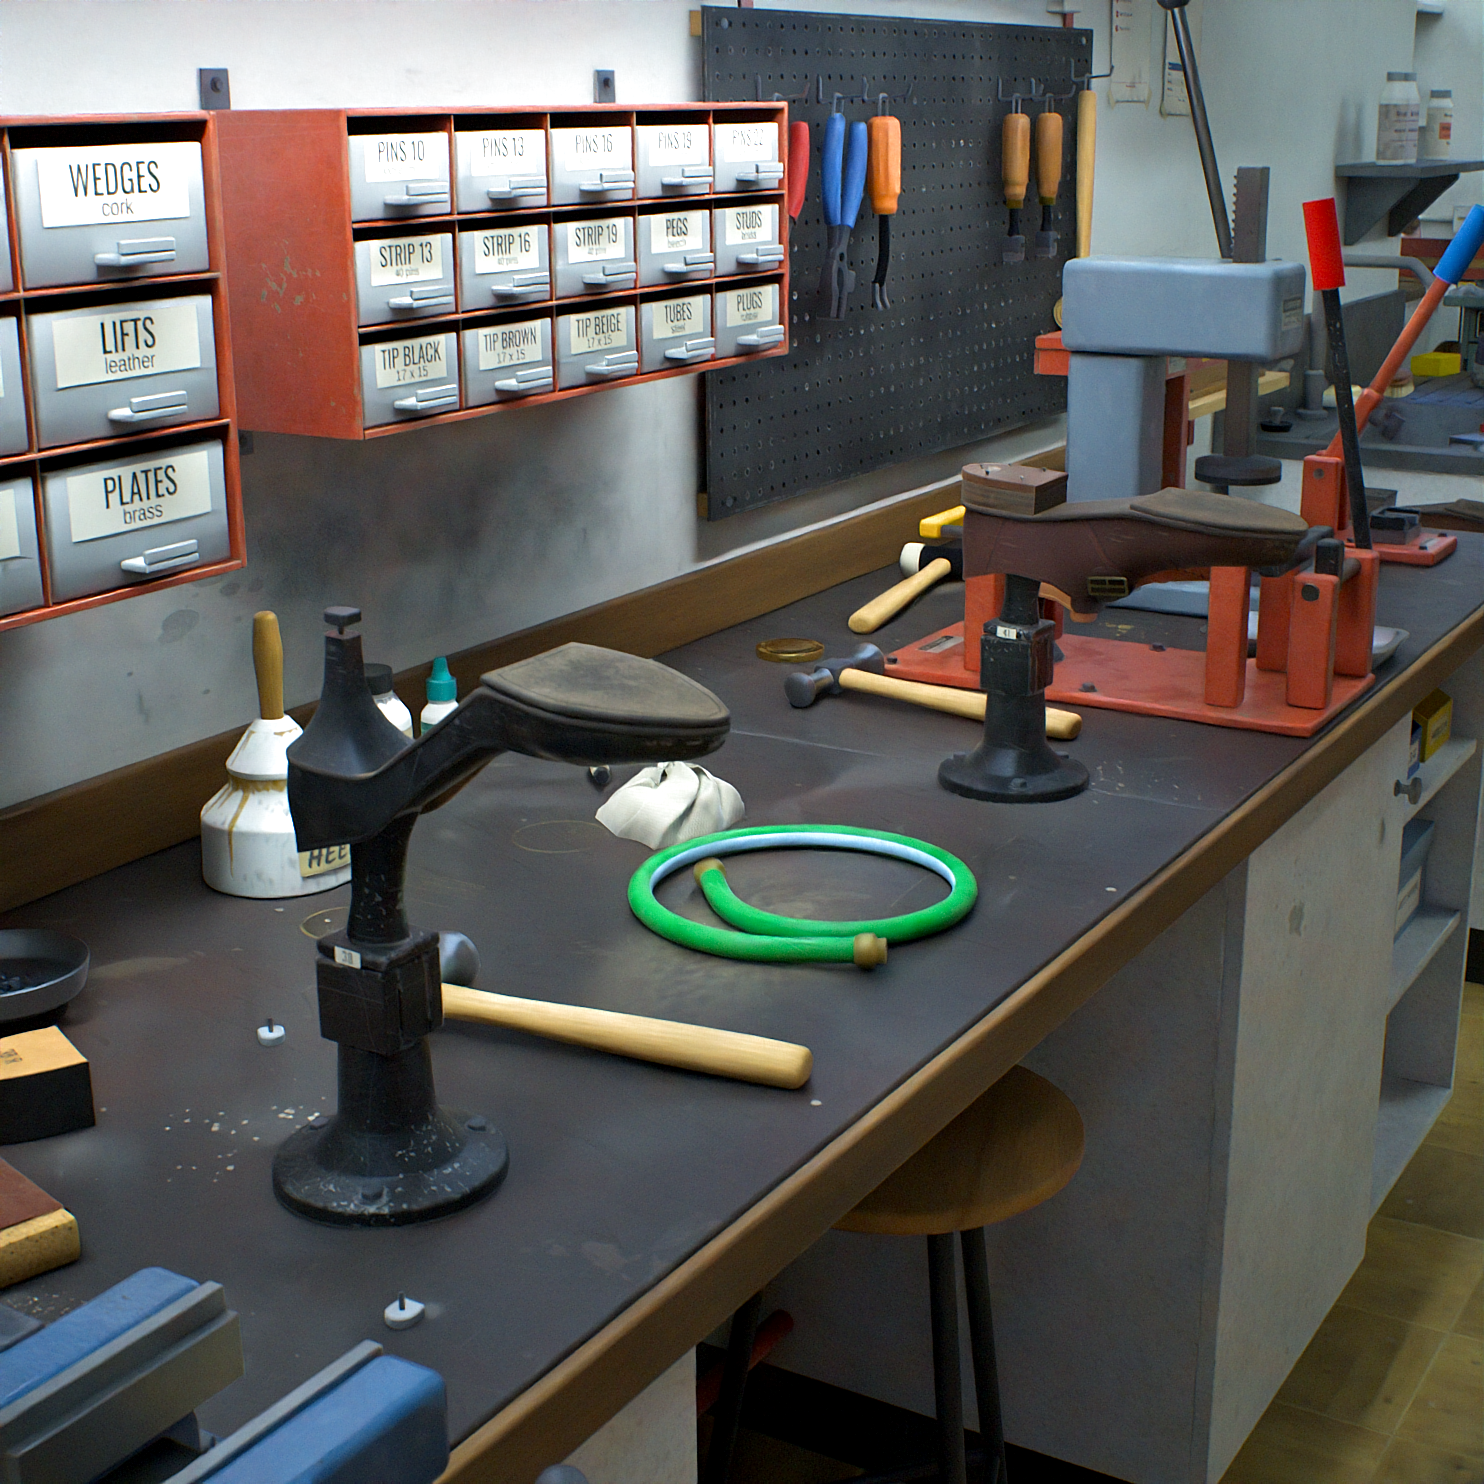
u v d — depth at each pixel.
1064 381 2.944
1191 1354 2.054
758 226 1.940
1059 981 1.396
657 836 1.617
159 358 1.314
